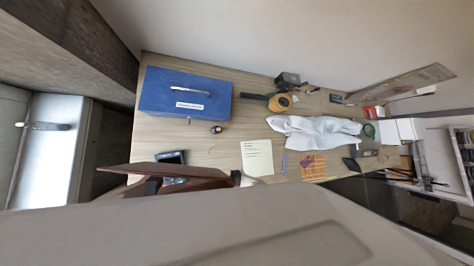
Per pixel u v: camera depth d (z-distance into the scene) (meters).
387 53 0.403
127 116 0.780
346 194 1.942
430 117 2.005
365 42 0.354
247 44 0.357
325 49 0.381
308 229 0.050
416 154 1.968
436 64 0.461
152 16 0.271
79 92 0.387
